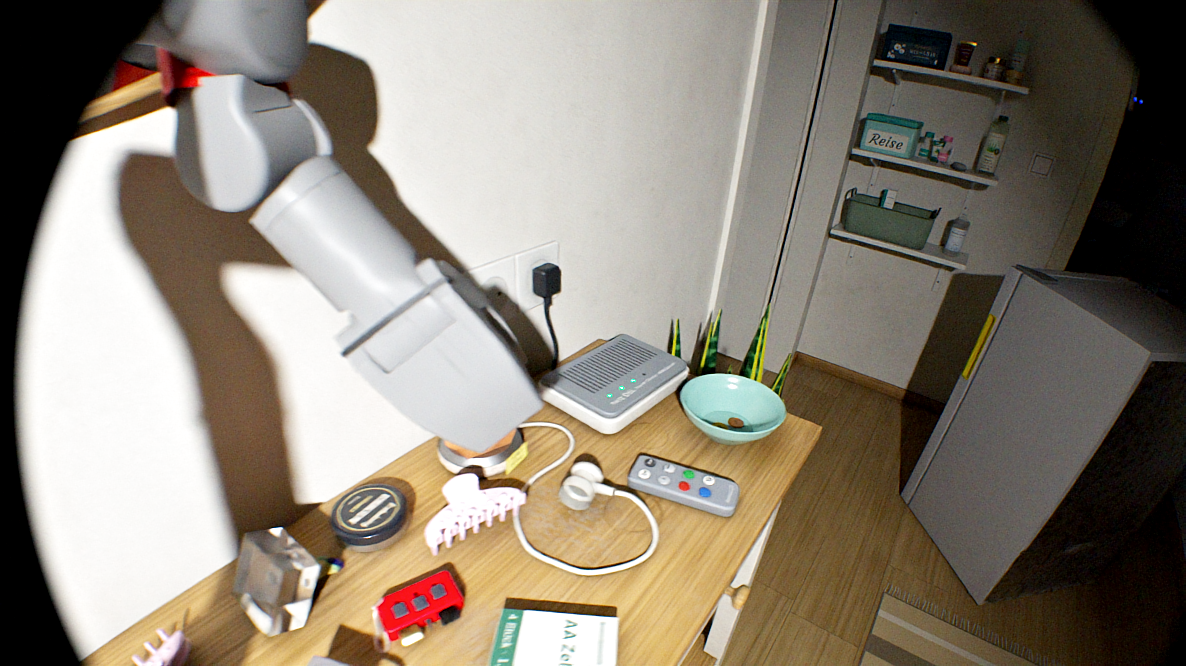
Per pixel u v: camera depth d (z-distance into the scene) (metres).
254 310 0.424
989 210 1.804
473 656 0.421
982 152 1.665
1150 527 1.698
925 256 1.828
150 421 0.379
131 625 0.407
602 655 0.415
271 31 0.250
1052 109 1.552
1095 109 1.472
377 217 0.321
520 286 0.686
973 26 1.574
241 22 0.231
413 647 0.422
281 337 0.453
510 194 0.622
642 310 1.018
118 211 0.311
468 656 0.421
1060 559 1.331
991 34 1.555
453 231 0.573
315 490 0.544
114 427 0.356
